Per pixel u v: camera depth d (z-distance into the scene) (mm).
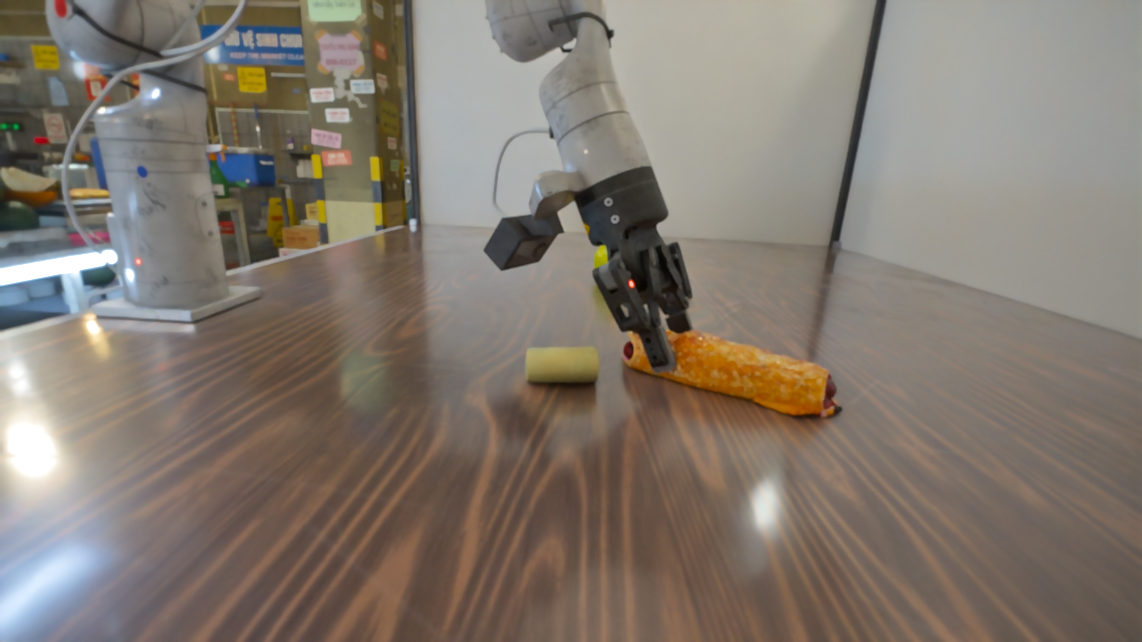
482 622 187
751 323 607
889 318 665
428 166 1438
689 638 184
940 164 1025
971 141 941
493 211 1470
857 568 222
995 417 381
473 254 1002
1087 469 311
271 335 482
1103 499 280
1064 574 222
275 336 480
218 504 242
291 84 5268
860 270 1051
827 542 238
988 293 875
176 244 509
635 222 395
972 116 941
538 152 1414
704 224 1457
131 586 192
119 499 241
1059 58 760
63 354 410
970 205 937
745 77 1332
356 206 2205
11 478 250
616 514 251
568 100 394
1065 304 734
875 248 1250
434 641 178
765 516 255
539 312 609
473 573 209
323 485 261
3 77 5301
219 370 396
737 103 1353
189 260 521
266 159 3920
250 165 3777
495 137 1406
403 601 194
